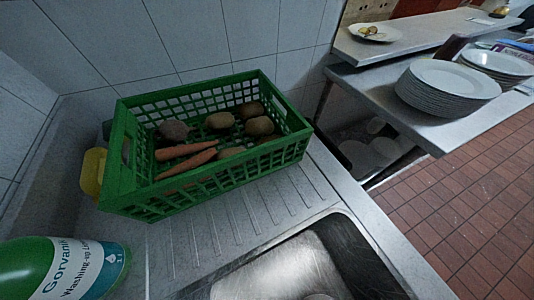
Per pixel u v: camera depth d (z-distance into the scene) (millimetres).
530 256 1051
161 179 390
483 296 927
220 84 457
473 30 891
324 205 368
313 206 366
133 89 509
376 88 665
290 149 358
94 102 490
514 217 1202
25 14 324
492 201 1275
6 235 234
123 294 268
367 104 640
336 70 755
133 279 280
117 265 263
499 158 1537
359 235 343
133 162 335
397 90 606
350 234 374
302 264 522
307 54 699
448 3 2983
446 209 1231
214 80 440
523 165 1492
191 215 350
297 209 362
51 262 183
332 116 1239
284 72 718
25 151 320
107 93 487
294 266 519
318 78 845
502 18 1051
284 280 497
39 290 172
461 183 1369
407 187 1339
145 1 381
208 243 318
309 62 737
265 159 340
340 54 705
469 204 1258
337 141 1347
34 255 175
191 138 478
